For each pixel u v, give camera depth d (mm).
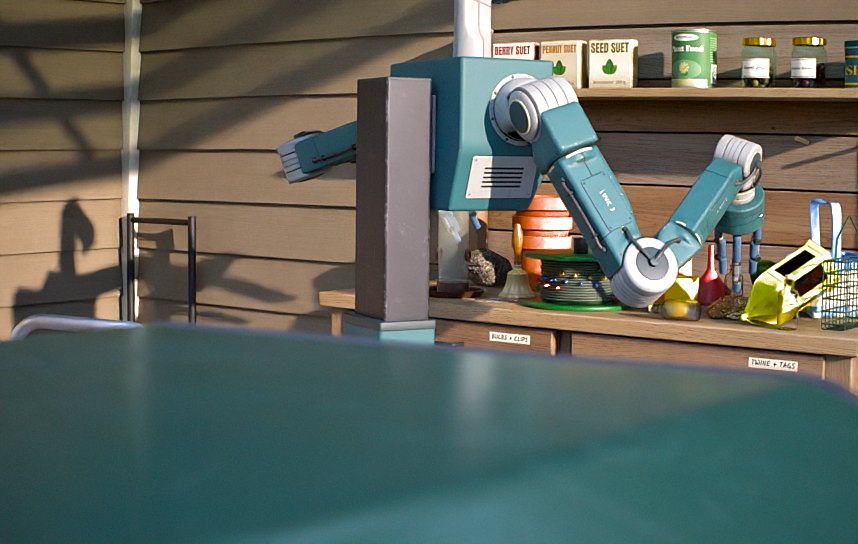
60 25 4195
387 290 2559
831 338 2543
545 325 2903
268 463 216
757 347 2631
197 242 4298
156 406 268
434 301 3083
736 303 2814
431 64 2606
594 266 2955
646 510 212
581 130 2448
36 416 255
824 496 238
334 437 238
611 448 232
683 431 248
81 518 178
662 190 3337
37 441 230
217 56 4219
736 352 2670
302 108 4027
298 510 186
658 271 2392
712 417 260
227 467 213
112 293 4432
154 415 258
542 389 290
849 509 236
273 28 4070
